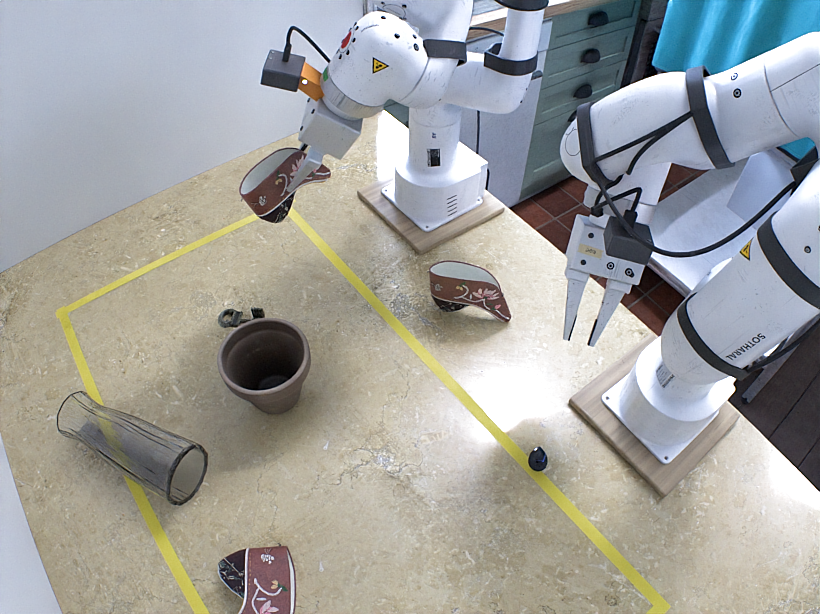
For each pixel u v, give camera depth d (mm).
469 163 957
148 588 610
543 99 1865
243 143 1094
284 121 1119
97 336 838
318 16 1000
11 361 804
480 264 933
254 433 745
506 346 835
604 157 505
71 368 800
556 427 753
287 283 906
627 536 657
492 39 1518
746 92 413
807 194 346
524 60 729
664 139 459
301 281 908
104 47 797
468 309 876
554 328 855
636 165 500
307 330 850
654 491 692
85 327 848
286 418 760
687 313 479
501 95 769
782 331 403
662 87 450
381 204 1002
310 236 970
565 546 652
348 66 584
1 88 727
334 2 999
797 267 359
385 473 714
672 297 2034
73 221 962
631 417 723
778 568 612
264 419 759
